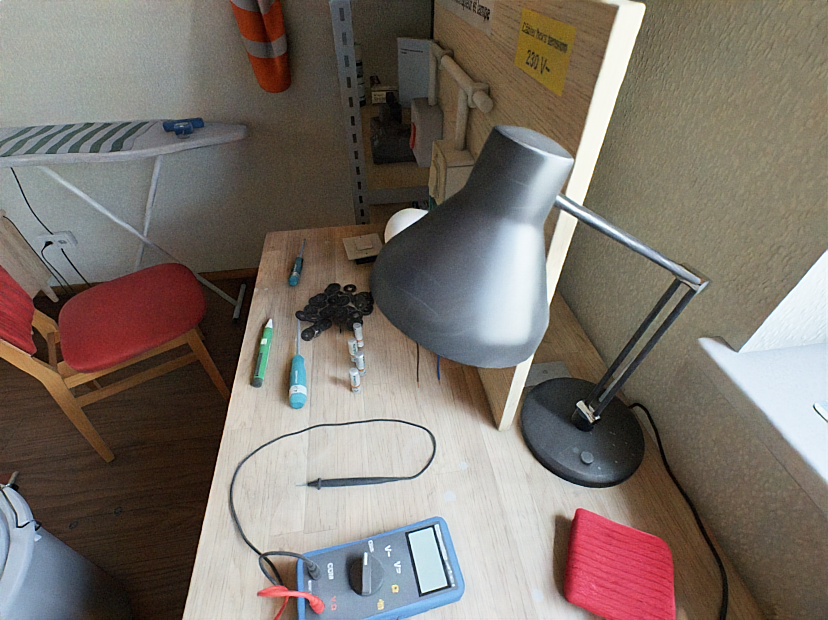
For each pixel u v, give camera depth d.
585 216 0.270
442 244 0.240
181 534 1.283
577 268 0.754
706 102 0.445
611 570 0.425
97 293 1.424
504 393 0.530
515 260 0.236
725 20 0.413
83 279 2.074
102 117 1.624
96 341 1.256
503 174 0.222
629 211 0.591
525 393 0.627
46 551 0.860
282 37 1.445
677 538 0.475
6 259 1.801
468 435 0.575
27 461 1.467
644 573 0.418
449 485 0.523
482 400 0.618
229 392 1.583
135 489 1.389
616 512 0.497
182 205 1.924
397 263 0.254
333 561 0.426
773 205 0.384
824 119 0.336
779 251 0.383
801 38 0.346
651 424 0.581
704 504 0.508
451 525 0.488
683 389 0.523
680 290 0.510
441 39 0.667
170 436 1.535
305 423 0.592
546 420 0.570
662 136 0.513
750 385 0.407
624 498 0.509
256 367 0.650
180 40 1.490
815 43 0.336
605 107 0.276
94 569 1.045
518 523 0.489
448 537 0.442
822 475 0.341
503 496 0.512
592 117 0.280
